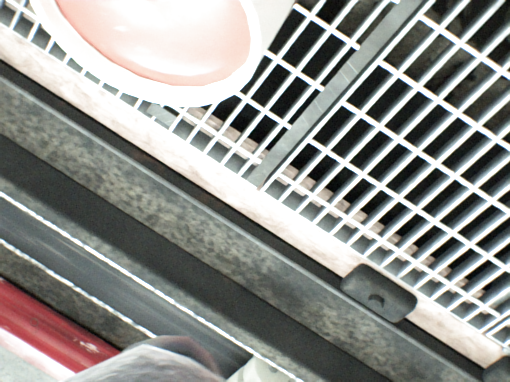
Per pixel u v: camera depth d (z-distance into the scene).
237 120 2.068
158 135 1.922
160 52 0.274
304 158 2.086
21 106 1.945
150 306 2.222
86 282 2.248
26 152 2.018
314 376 2.043
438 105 2.261
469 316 1.940
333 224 1.939
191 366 0.097
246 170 1.922
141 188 1.978
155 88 0.284
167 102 0.282
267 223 1.975
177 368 0.096
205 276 2.043
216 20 0.260
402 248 1.884
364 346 2.053
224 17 0.259
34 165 2.013
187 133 1.910
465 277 2.104
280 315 2.065
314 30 2.226
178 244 2.050
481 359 2.014
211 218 1.963
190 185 1.958
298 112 2.126
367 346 2.050
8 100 1.947
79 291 2.276
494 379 1.986
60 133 1.956
